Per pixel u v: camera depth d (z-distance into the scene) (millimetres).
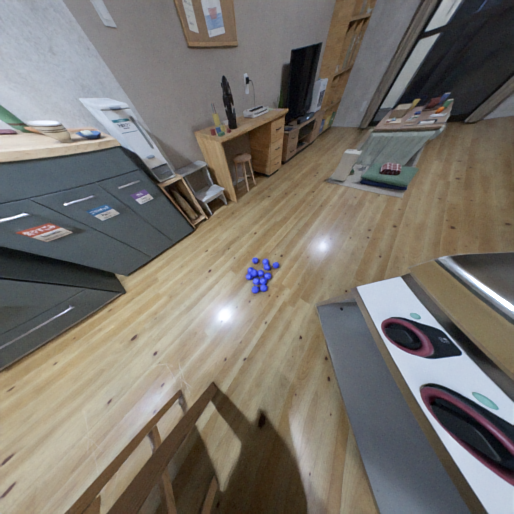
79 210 812
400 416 564
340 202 1639
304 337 840
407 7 2322
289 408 677
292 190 1889
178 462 628
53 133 678
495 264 186
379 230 1322
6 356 858
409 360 275
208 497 549
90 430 713
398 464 513
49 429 737
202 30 1118
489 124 2357
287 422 654
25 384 846
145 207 1028
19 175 666
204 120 1361
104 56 882
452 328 228
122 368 829
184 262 1265
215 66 1259
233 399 708
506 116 2416
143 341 900
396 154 1873
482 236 1192
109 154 789
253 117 1498
